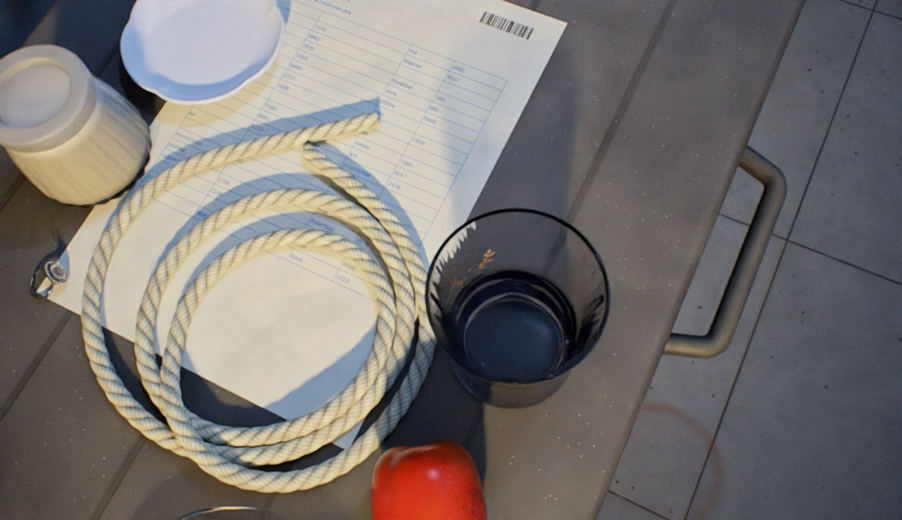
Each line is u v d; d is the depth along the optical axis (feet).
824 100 3.556
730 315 1.483
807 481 2.989
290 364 1.388
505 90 1.558
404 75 1.586
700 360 3.177
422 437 1.330
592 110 1.532
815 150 3.471
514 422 1.329
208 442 1.352
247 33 1.621
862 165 3.431
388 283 1.403
